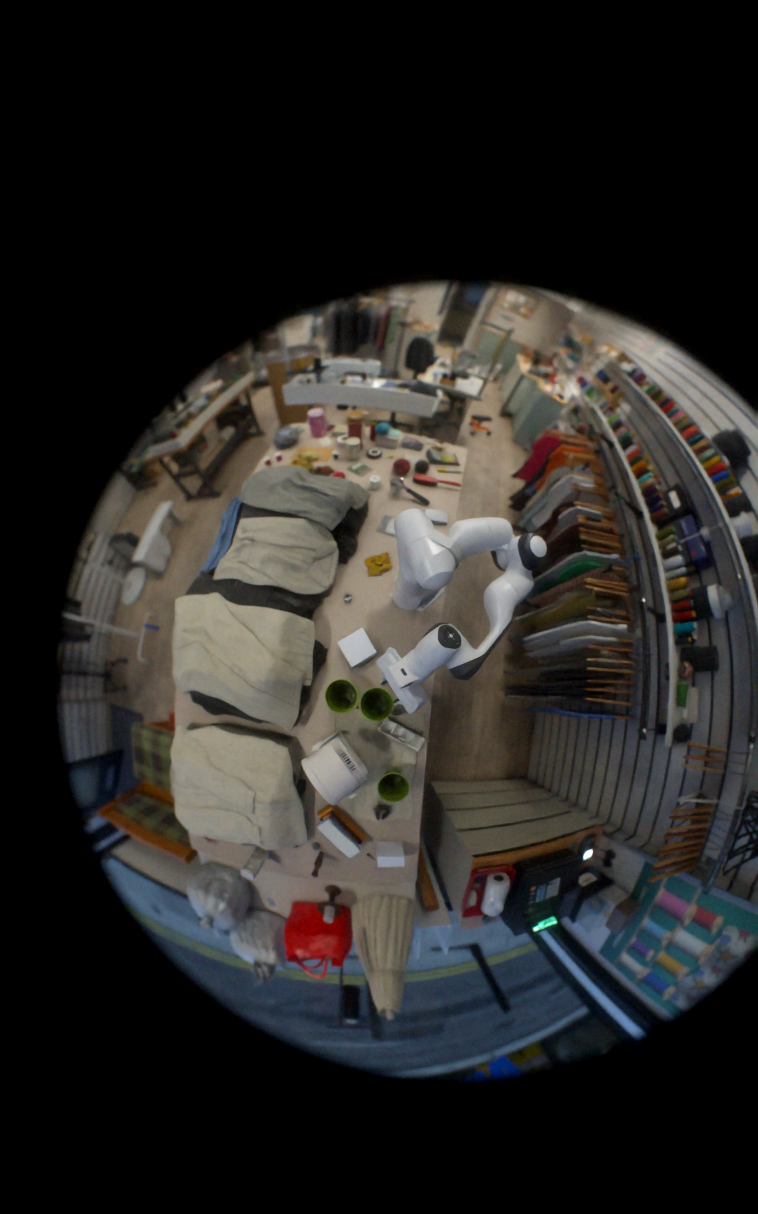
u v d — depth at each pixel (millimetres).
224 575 515
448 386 1059
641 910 594
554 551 1293
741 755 499
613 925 585
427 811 1609
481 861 761
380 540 851
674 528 685
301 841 648
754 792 384
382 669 687
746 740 490
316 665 732
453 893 897
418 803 865
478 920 747
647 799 900
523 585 657
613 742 1205
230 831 487
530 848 849
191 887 344
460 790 1519
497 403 2204
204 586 495
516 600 664
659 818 800
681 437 448
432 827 1420
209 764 486
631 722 1106
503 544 633
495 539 594
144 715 898
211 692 496
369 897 784
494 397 2205
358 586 822
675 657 744
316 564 676
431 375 1015
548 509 1382
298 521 569
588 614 1058
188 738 470
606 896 706
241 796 516
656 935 451
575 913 719
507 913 716
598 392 996
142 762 588
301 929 515
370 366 678
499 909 674
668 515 730
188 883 351
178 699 550
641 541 1041
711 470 399
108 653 682
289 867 665
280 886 655
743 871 310
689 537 596
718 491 436
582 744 1447
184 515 978
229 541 558
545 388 1351
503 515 2027
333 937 541
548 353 1486
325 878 712
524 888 691
